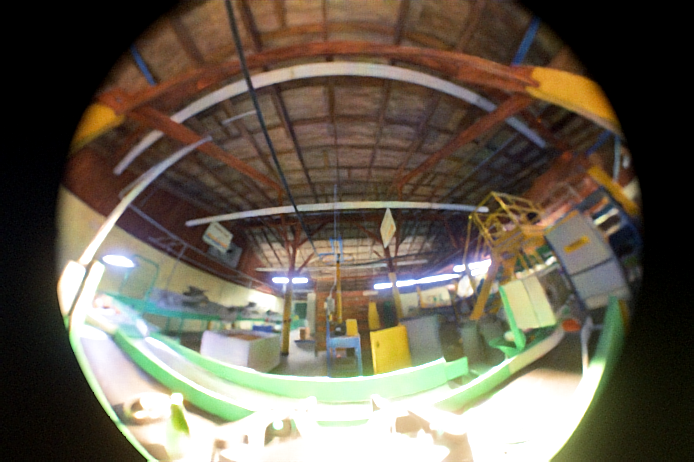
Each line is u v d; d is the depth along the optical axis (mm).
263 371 1663
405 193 4331
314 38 644
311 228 6270
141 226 1430
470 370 456
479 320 1259
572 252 488
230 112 1155
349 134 2140
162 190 1921
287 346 2994
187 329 2339
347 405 413
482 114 1302
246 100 1166
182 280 2568
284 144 2184
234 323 3249
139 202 1323
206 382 352
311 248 7115
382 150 2546
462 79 738
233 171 2545
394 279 4108
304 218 5571
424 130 1781
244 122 1515
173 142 1136
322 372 2004
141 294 1281
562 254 602
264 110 1428
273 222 5439
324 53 706
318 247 7096
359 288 10571
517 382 185
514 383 190
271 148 881
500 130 1341
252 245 6617
